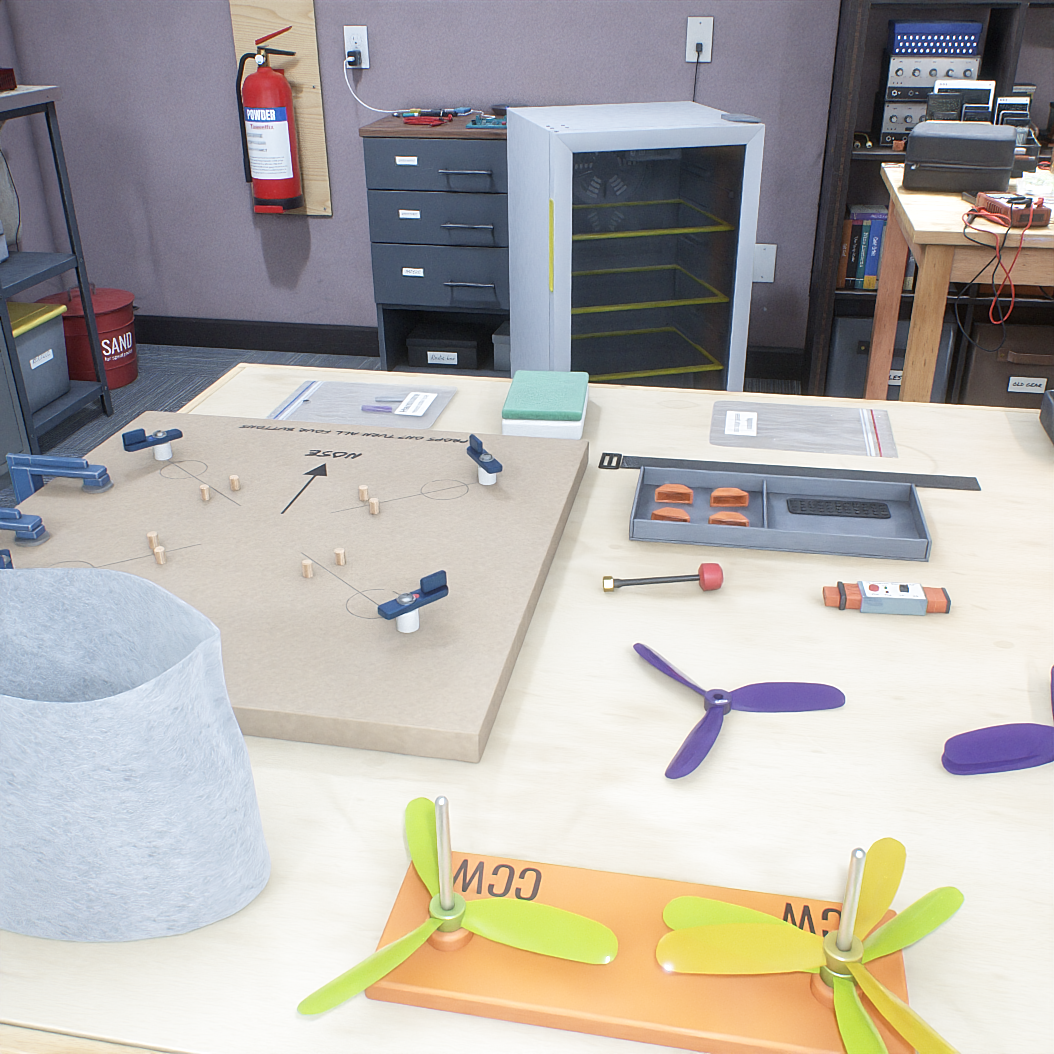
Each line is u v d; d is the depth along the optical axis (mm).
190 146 3529
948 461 819
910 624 622
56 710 365
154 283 3768
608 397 942
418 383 976
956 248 2115
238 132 3479
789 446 845
